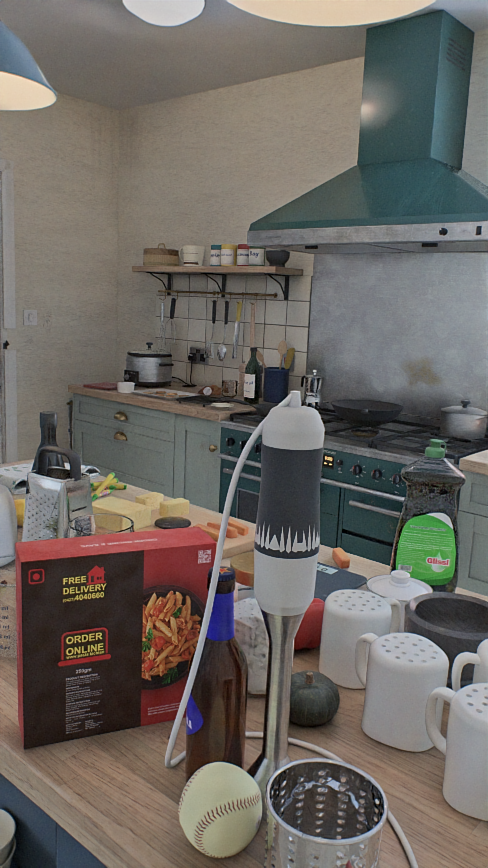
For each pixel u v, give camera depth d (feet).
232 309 12.416
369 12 3.192
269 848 1.868
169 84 12.021
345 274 10.837
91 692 2.549
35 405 13.460
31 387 13.335
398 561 3.917
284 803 2.019
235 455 10.012
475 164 9.350
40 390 13.491
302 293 11.384
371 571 4.315
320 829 2.078
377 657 2.601
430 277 9.926
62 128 12.990
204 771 2.069
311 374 10.642
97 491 5.561
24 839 3.602
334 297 11.014
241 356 12.397
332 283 11.010
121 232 14.204
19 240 12.692
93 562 2.461
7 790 3.667
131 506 4.726
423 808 2.287
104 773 2.385
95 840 2.178
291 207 9.657
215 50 10.282
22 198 12.611
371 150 9.336
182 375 13.432
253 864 2.028
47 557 2.412
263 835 2.140
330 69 10.640
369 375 10.749
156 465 11.301
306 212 9.410
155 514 5.015
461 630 3.243
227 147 12.136
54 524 3.753
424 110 8.795
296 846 1.771
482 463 7.595
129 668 2.590
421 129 8.847
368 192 8.995
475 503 7.784
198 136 12.551
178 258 12.910
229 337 12.533
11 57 4.272
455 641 2.871
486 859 2.086
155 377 12.512
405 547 3.890
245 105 11.780
